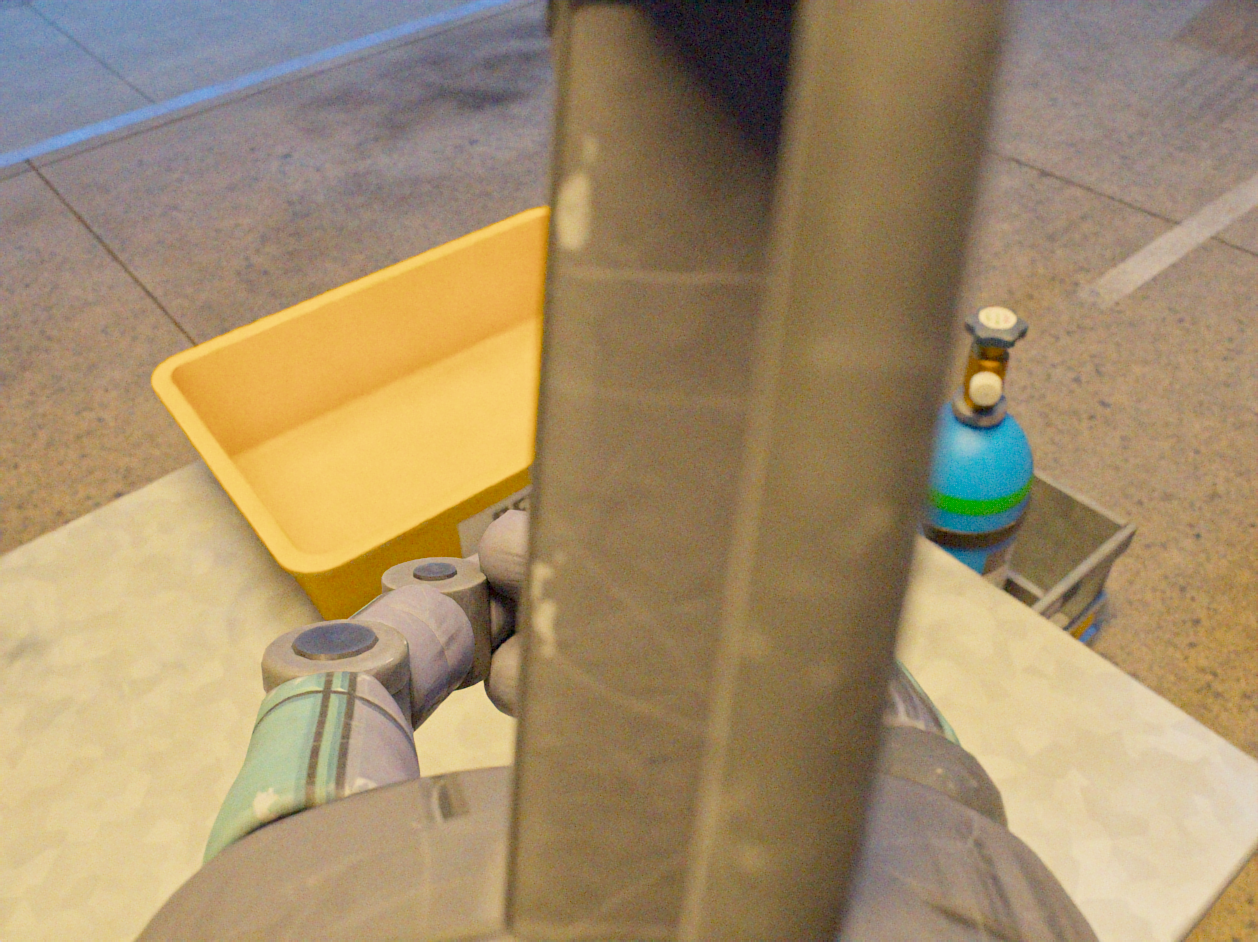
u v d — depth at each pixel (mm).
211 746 554
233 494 572
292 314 699
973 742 533
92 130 2953
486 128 2821
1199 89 2790
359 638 100
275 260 2372
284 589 634
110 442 1925
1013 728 538
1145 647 1472
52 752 556
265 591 634
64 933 482
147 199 2627
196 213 2558
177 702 576
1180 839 489
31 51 3458
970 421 1047
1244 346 1962
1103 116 2696
